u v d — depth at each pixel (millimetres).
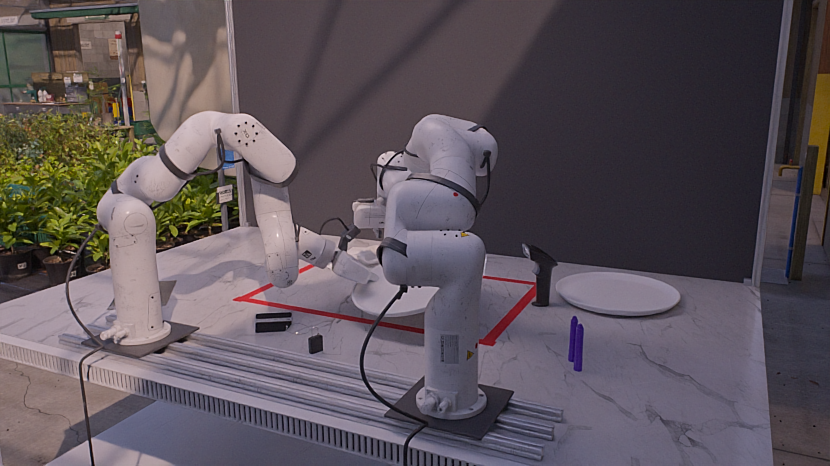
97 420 2664
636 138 1969
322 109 2413
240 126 1463
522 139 2118
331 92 2381
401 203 1158
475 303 1129
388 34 2239
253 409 1261
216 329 1620
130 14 14220
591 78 1987
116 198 1462
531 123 2094
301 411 1236
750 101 1821
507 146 2144
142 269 1453
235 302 1806
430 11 2158
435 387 1158
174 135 1483
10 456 2420
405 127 2285
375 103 2315
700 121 1885
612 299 1772
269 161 1509
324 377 1323
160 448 2046
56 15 14446
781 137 9320
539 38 2028
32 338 1575
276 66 2458
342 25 2306
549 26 2008
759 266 1881
